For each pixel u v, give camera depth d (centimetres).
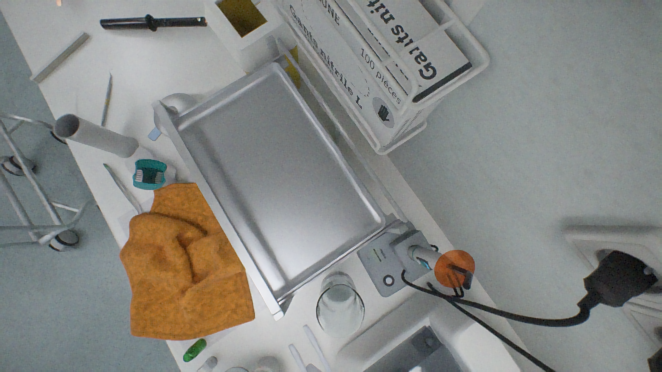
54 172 144.5
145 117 56.9
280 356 48.4
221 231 49.2
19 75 155.2
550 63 17.1
